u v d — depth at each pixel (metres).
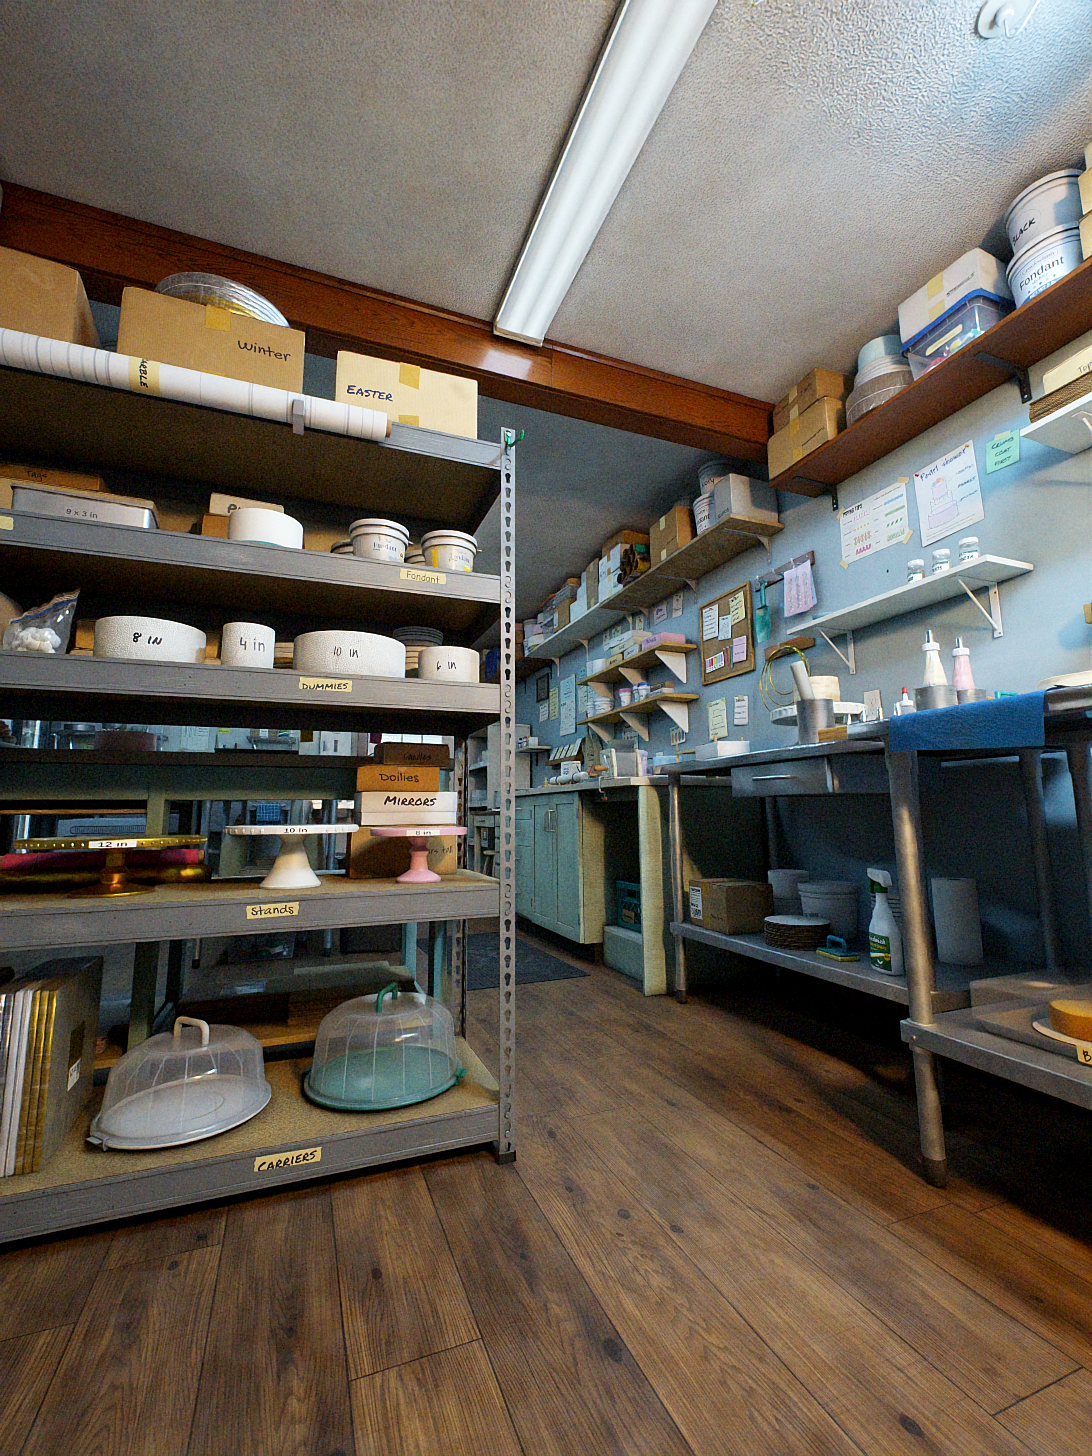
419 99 1.531
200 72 1.471
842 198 1.789
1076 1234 1.098
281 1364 0.853
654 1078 1.761
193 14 1.365
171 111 1.552
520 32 1.402
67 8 1.353
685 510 3.184
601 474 3.230
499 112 1.561
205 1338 0.896
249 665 1.320
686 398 2.538
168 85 1.497
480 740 6.571
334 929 4.135
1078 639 1.763
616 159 1.625
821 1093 1.657
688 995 2.560
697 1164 1.328
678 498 3.484
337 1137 1.230
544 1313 0.935
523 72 1.477
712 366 2.457
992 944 1.940
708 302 2.148
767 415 2.693
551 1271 1.021
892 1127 1.475
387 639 1.446
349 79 1.488
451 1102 1.362
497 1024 2.228
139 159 1.664
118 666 1.204
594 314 2.195
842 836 2.490
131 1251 1.078
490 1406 0.789
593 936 3.122
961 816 2.049
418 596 1.628
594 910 3.144
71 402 1.384
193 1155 1.158
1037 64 1.472
